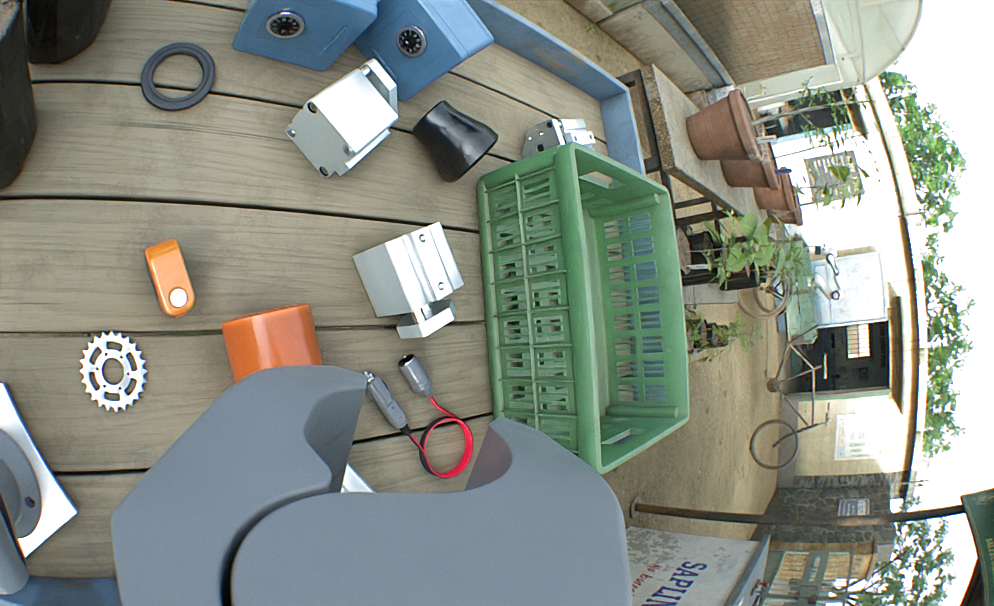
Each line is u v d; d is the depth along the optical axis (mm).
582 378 491
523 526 62
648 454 2520
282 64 422
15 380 195
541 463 90
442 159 530
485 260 600
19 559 101
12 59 101
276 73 417
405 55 480
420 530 53
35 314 221
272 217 413
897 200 4702
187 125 343
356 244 483
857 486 5020
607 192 701
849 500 4673
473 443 555
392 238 519
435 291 450
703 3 2351
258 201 402
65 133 239
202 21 343
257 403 69
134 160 302
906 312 4663
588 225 804
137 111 300
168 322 326
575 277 499
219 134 370
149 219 316
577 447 502
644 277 872
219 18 358
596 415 480
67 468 223
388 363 496
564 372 705
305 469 57
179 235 339
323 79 462
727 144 948
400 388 504
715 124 945
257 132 402
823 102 8091
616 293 875
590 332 486
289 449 60
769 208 1613
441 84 598
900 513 1245
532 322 552
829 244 5666
